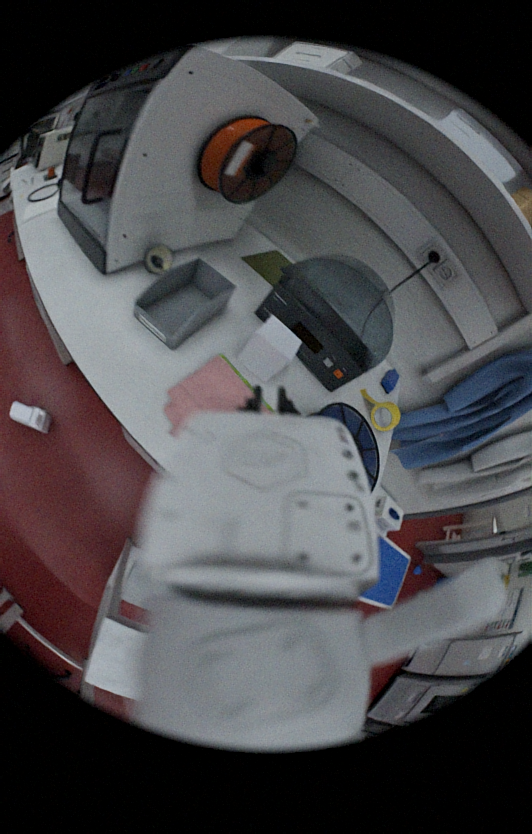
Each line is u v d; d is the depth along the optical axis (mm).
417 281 562
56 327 246
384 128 212
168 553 53
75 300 279
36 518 530
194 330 385
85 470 802
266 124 159
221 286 406
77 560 572
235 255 566
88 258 315
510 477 577
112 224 231
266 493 78
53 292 253
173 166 207
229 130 168
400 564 1595
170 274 336
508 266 294
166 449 292
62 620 292
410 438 882
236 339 440
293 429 119
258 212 668
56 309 252
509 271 307
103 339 293
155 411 304
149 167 178
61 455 749
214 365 369
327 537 62
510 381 475
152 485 967
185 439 108
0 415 558
